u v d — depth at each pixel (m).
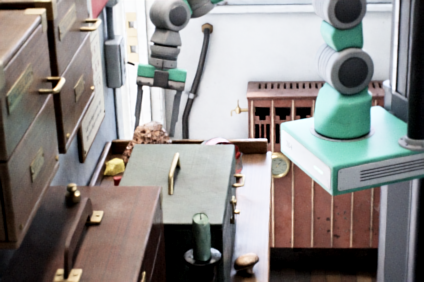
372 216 3.459
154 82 2.168
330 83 2.357
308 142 2.391
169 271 1.669
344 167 2.274
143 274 1.354
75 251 1.369
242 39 3.389
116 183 2.059
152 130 2.188
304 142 2.396
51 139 1.256
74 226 1.339
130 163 1.862
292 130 2.465
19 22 1.171
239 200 2.096
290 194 3.448
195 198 1.715
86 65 1.481
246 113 3.494
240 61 3.421
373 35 3.354
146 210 1.479
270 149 3.387
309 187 3.433
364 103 2.376
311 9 3.309
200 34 3.392
